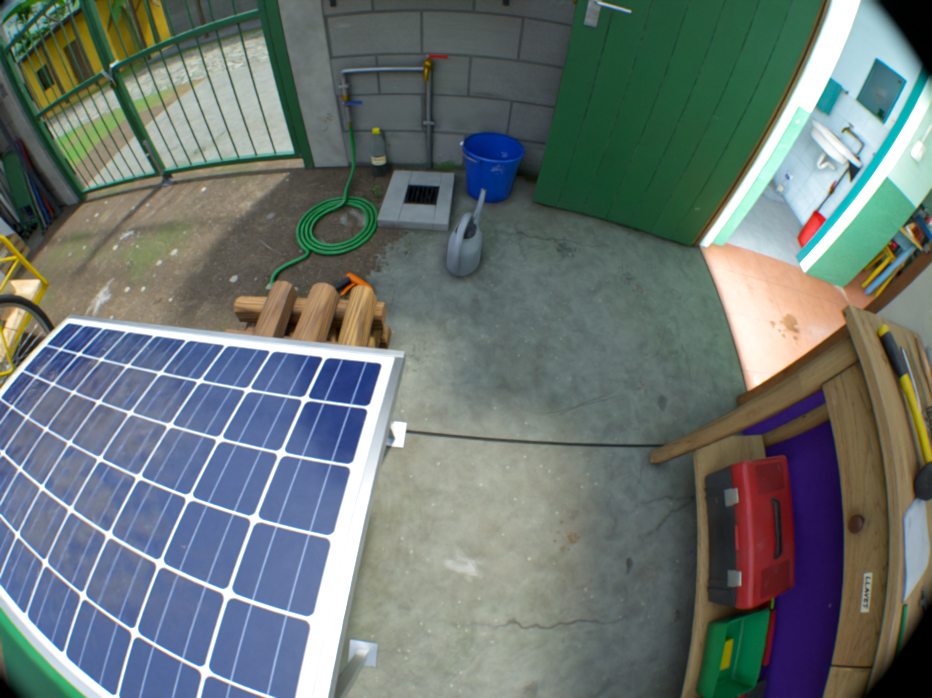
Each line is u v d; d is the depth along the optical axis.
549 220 1.570
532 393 1.151
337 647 0.256
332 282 1.364
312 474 0.419
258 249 1.461
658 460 0.976
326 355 0.597
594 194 1.467
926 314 0.295
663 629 0.738
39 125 1.109
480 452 1.054
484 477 1.016
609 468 1.023
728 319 1.325
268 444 0.446
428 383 1.164
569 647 0.744
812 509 0.621
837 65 0.913
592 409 1.123
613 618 0.780
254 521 0.356
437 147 1.638
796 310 1.382
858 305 1.461
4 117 0.876
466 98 1.381
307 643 0.255
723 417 0.702
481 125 1.501
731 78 0.770
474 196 1.611
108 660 0.161
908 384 0.226
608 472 1.016
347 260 1.419
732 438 0.858
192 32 0.976
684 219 1.401
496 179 1.471
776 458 0.648
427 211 1.510
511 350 1.229
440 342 1.239
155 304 1.312
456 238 1.198
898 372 0.250
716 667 0.457
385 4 0.992
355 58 1.219
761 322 1.326
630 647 0.722
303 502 0.386
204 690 0.184
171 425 0.445
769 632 0.491
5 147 1.108
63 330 0.595
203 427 0.453
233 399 0.502
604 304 1.337
